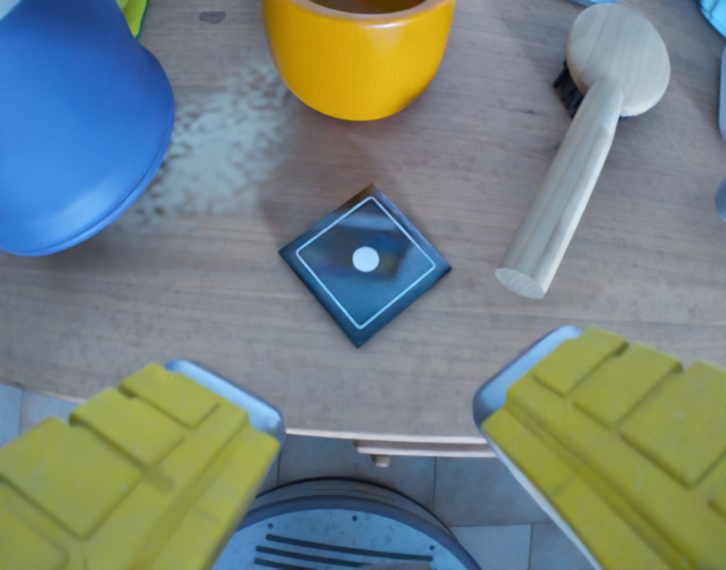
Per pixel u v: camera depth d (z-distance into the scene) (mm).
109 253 170
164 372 56
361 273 170
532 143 203
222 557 571
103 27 111
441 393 163
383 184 189
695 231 196
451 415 161
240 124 193
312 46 146
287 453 858
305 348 165
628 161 205
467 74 214
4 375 149
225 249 175
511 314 175
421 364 166
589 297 180
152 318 163
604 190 198
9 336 155
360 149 194
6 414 813
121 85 129
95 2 103
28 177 113
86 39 104
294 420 156
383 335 169
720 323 181
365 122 199
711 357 175
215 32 212
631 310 179
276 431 59
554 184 155
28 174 112
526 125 206
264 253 175
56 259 167
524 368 60
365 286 169
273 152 191
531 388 56
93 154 129
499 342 171
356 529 603
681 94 227
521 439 50
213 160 187
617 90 173
